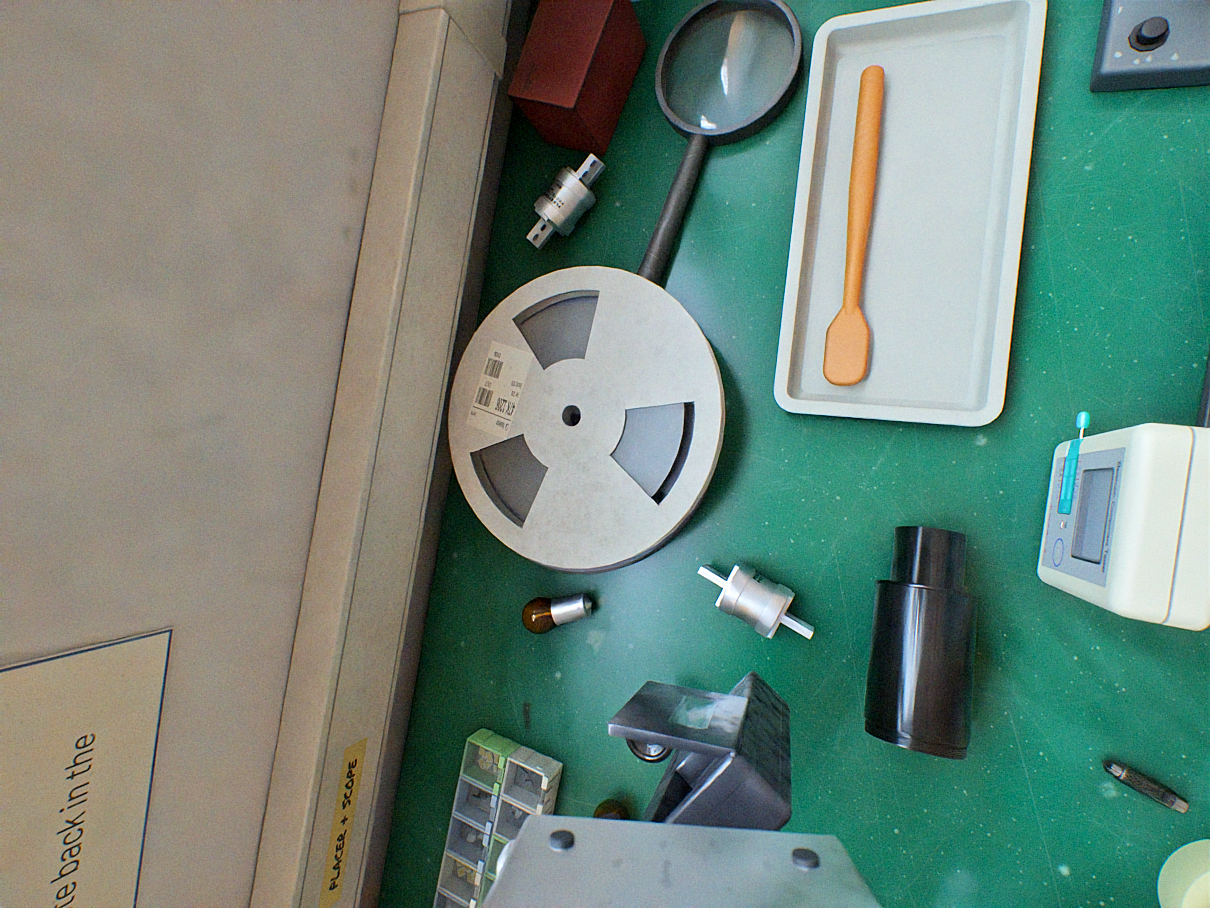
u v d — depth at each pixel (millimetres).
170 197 241
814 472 327
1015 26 299
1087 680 276
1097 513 235
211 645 288
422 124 321
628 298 335
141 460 246
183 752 284
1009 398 295
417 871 409
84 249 217
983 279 299
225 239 264
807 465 329
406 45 328
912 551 279
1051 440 287
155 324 243
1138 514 203
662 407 326
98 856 254
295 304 301
